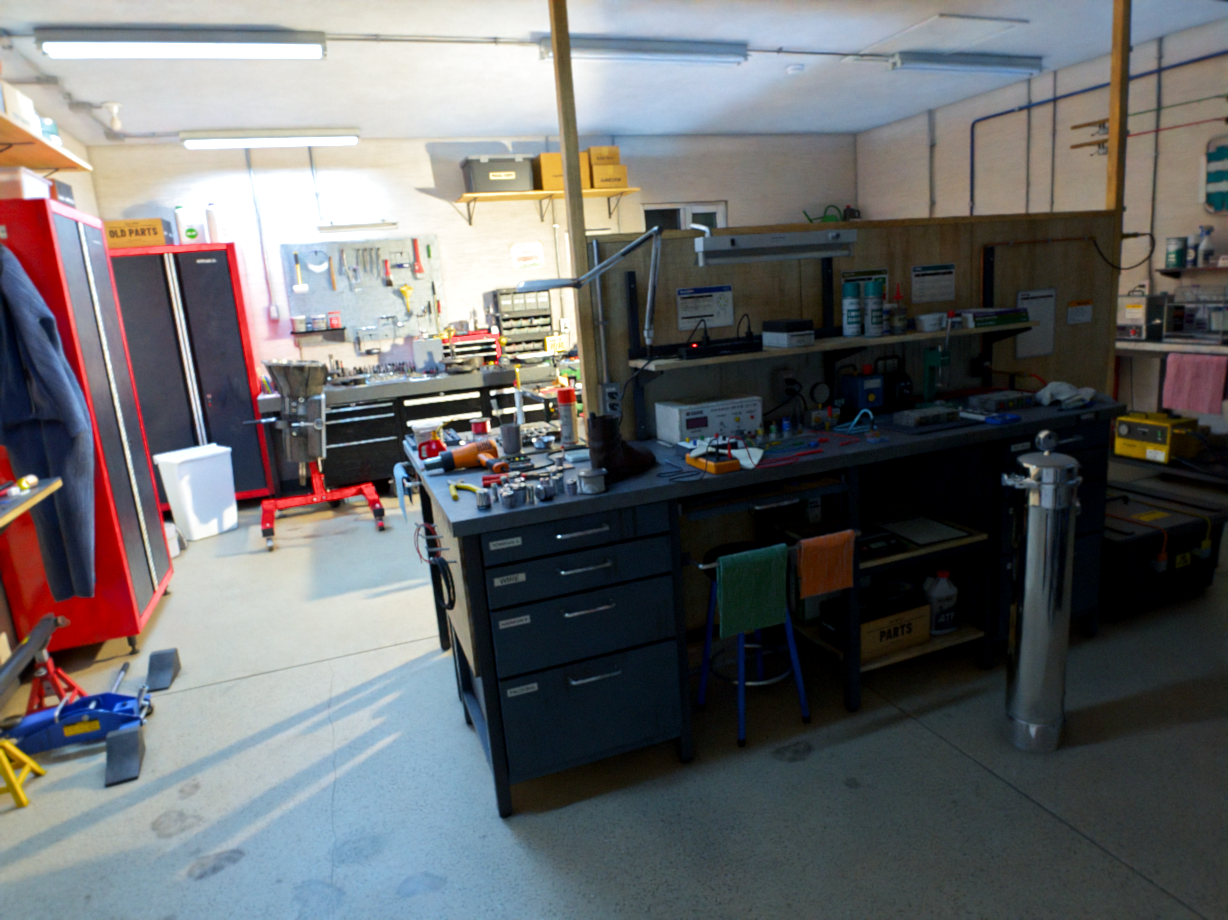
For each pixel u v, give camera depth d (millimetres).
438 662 3162
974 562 2776
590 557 2103
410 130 5955
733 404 2612
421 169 6307
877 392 2873
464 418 5964
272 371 4896
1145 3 4112
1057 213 3302
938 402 2846
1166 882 1756
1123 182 3409
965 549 2625
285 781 2427
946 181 6665
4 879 2058
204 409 5658
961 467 2769
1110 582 2973
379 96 4899
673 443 2619
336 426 5644
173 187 5715
